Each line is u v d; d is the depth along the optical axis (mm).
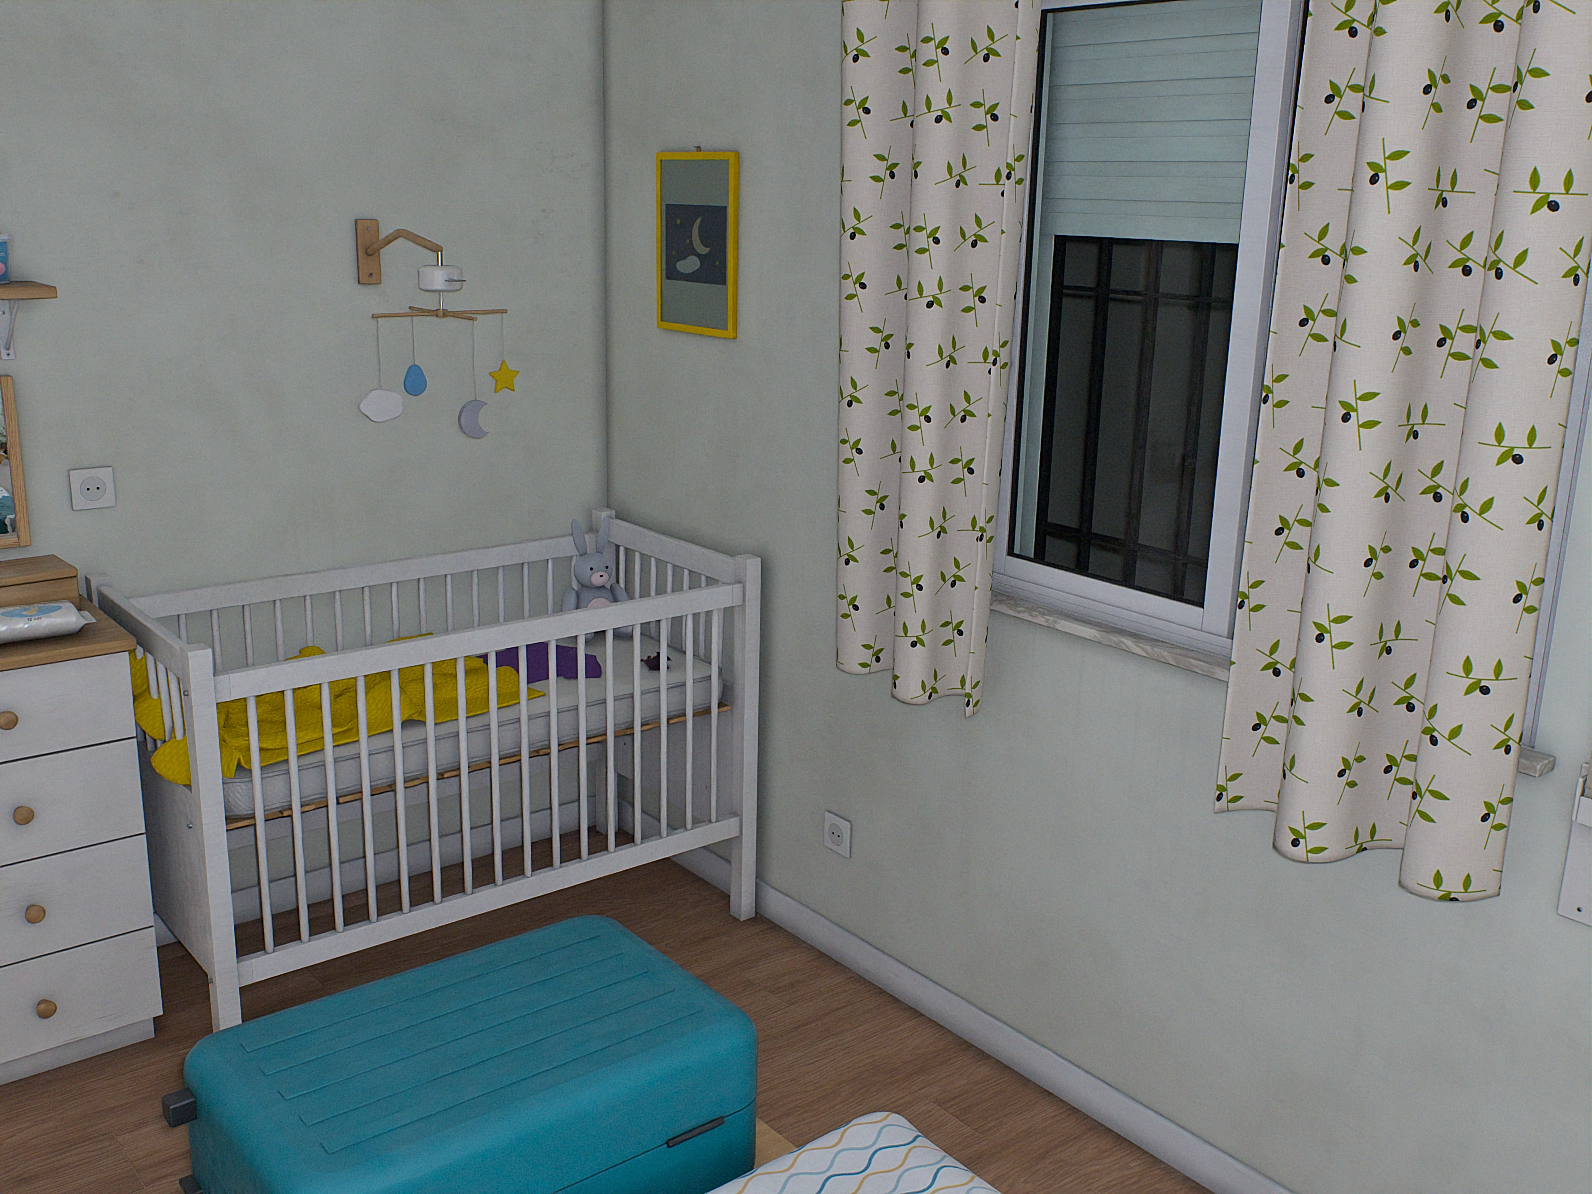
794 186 3132
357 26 3233
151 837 3063
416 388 3255
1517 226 1779
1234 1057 2565
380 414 3068
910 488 2644
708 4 3267
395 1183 1559
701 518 3572
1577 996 2083
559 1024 1825
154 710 2897
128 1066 2928
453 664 3304
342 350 3367
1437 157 1898
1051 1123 2816
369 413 3053
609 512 3806
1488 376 1837
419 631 3637
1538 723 2070
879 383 2761
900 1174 1800
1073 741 2748
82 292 3006
